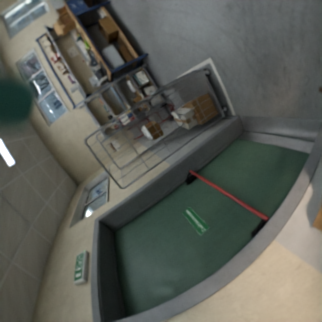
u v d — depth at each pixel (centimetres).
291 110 89.9
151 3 124.6
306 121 79.8
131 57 253.7
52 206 185.9
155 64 245.9
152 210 137.2
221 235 78.2
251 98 125.6
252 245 45.8
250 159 119.2
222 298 34.1
